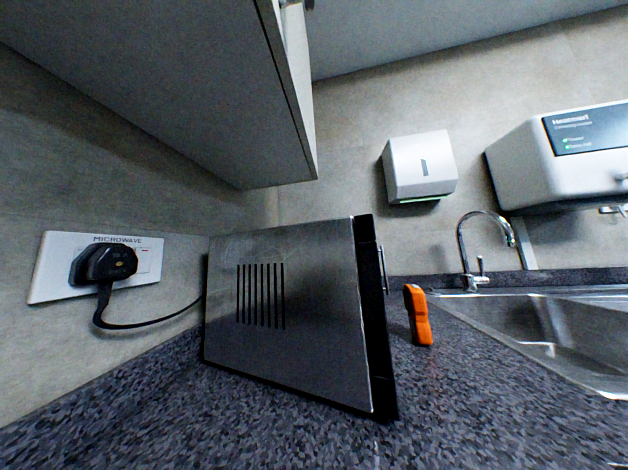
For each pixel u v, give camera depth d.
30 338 0.158
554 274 0.631
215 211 0.422
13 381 0.148
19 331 0.153
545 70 0.775
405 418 0.184
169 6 0.141
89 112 0.211
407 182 0.678
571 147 0.521
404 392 0.216
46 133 0.178
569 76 0.752
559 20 0.801
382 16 0.745
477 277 0.614
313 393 0.208
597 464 0.137
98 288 0.199
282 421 0.190
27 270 0.160
